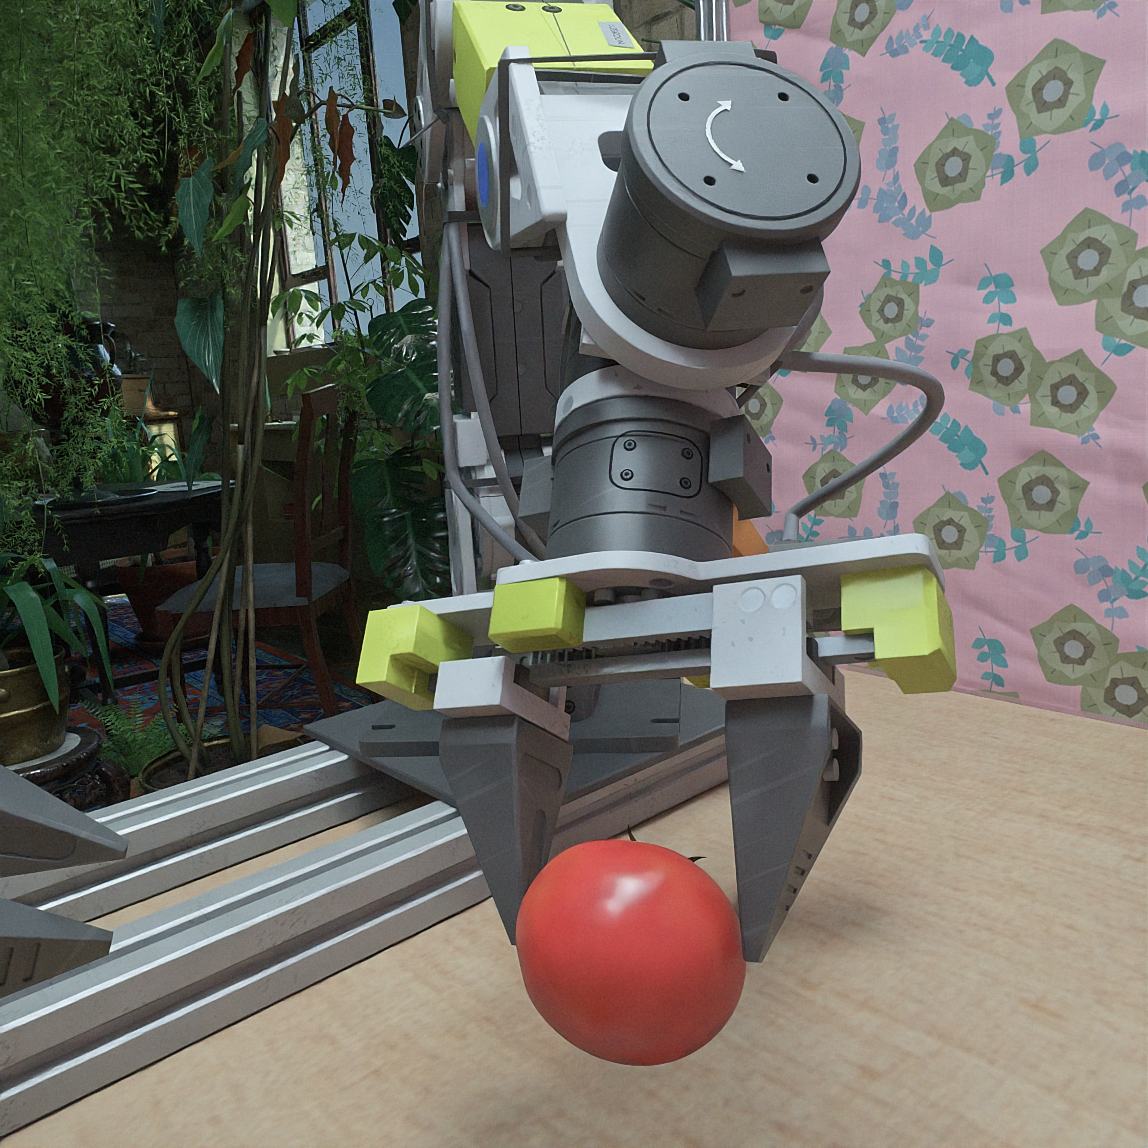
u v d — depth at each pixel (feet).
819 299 1.049
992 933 1.361
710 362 0.832
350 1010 1.287
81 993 1.142
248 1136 1.078
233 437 16.099
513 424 1.695
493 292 1.632
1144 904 1.407
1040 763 1.913
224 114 5.059
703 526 0.856
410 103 11.686
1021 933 1.357
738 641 0.769
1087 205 1.948
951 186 2.144
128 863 1.611
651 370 0.843
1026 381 2.099
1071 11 1.907
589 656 0.942
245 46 4.842
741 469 0.856
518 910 0.855
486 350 1.652
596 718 1.809
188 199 4.817
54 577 5.630
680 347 0.833
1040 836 1.624
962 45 2.073
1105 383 1.982
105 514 7.779
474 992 1.308
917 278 2.241
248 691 9.938
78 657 12.711
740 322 0.755
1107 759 1.910
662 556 0.821
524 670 0.908
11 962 0.574
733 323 0.754
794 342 1.054
